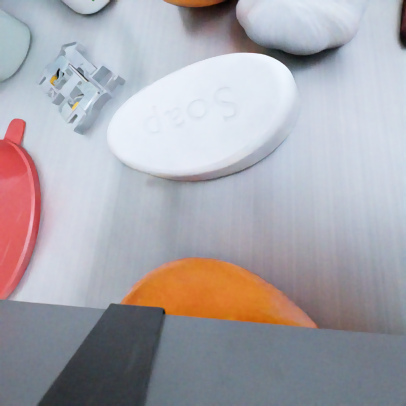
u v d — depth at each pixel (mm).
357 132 123
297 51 130
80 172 198
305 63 146
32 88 269
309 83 141
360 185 116
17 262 187
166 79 161
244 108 127
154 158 143
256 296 84
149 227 157
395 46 128
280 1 126
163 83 161
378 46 131
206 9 194
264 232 127
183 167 135
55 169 212
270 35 134
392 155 114
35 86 268
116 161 185
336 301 107
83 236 177
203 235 140
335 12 118
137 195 168
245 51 166
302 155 131
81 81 223
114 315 55
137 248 156
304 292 113
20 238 191
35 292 180
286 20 125
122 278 154
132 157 148
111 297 153
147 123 155
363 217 112
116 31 235
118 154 152
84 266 169
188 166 134
